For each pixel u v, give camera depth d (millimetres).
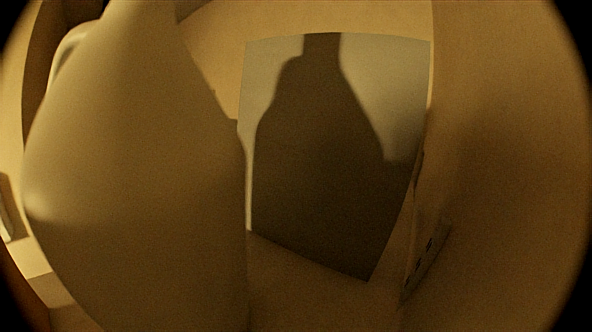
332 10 850
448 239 149
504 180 72
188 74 70
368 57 168
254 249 269
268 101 242
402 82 157
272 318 161
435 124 468
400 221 378
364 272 218
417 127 160
